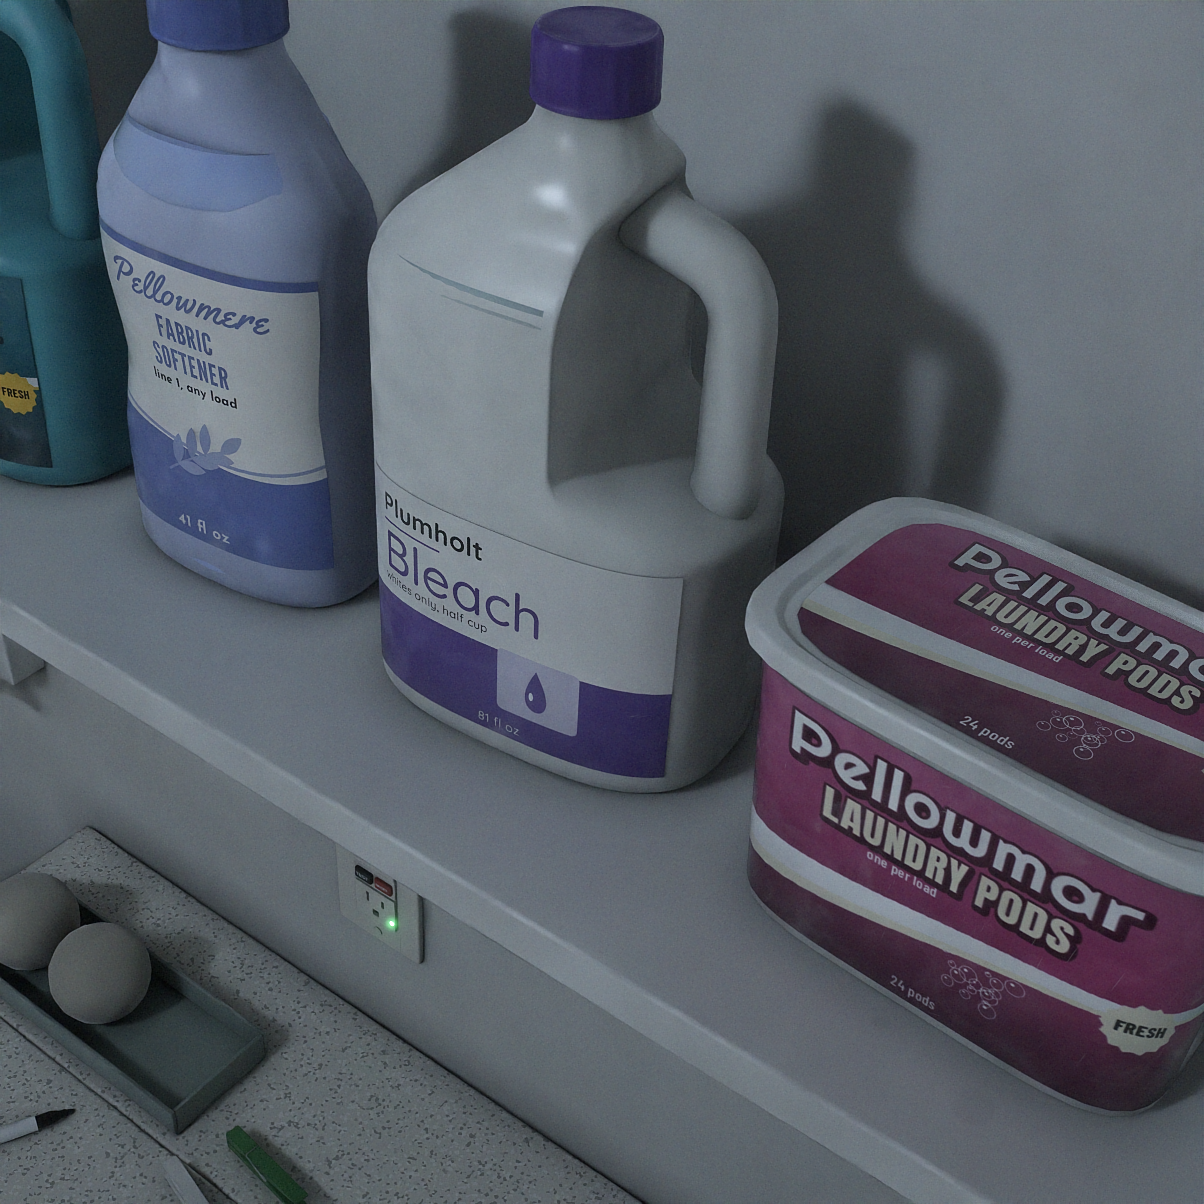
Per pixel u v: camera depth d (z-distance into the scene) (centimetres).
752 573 58.8
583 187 51.4
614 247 53.5
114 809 125.1
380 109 74.5
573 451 55.9
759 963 56.4
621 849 60.3
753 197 64.8
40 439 74.7
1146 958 47.3
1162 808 46.1
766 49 61.3
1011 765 47.2
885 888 52.8
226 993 116.4
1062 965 49.2
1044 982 50.0
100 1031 112.9
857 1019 54.7
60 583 71.1
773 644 50.9
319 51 75.1
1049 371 60.6
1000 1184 50.0
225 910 121.8
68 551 72.9
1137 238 56.2
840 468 68.4
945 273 61.2
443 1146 107.5
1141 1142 51.4
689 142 65.3
